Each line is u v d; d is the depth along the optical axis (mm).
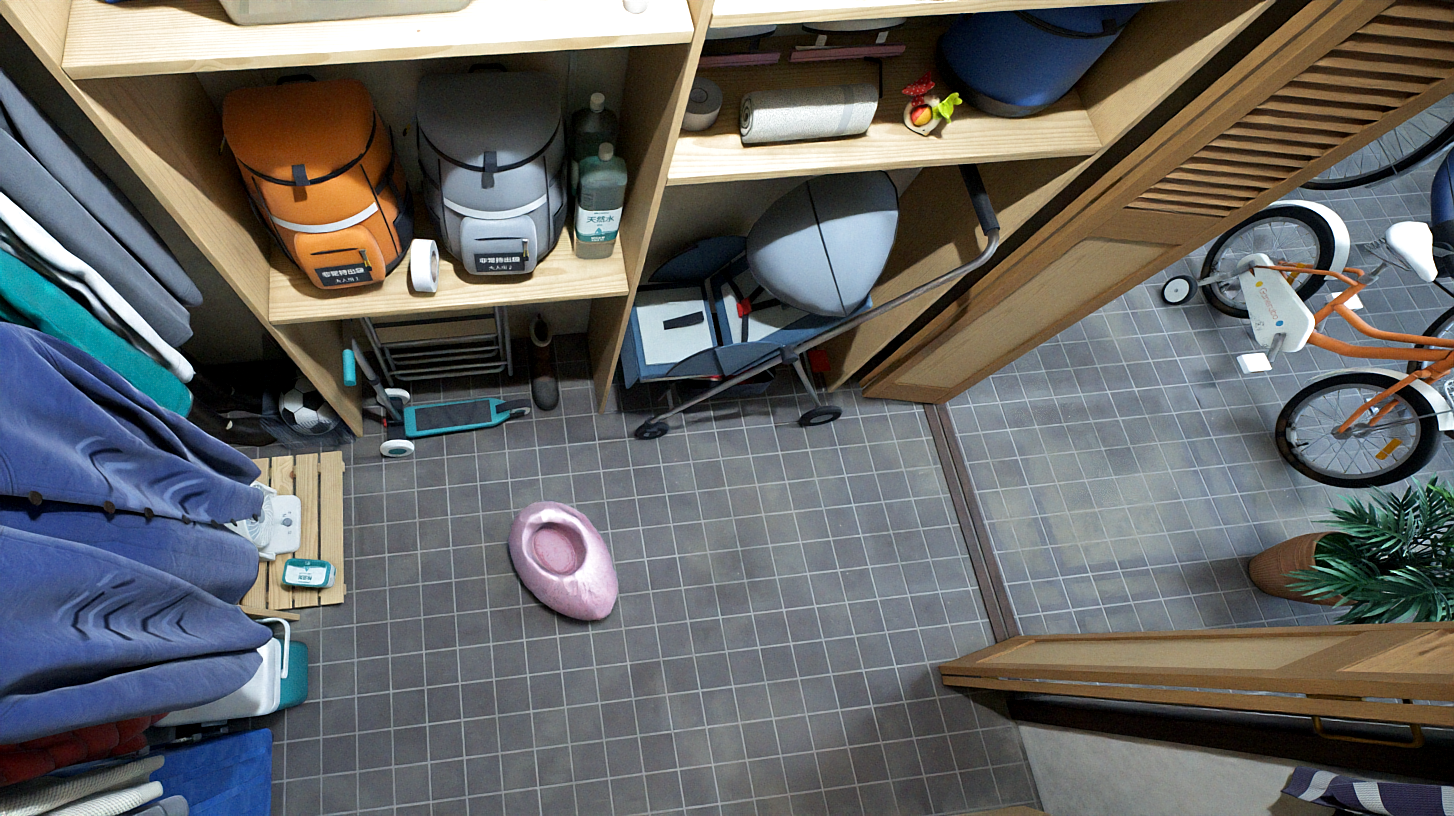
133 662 775
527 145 1128
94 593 724
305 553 2016
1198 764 1423
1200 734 1399
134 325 1065
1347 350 2047
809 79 1199
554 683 1956
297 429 2048
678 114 985
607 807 1856
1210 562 2132
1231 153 1159
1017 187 1371
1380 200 2622
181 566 893
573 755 1896
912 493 2177
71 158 964
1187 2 1009
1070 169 1242
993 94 1139
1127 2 884
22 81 1159
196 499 998
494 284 1459
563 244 1498
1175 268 2490
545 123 1134
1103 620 2063
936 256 1647
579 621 2015
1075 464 2226
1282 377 2356
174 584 874
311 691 1930
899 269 1805
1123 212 1312
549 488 2146
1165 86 1054
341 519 2053
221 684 930
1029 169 1336
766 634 2019
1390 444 1977
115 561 748
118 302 1019
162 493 920
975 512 2158
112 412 824
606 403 2247
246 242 1340
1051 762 1840
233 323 2008
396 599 2020
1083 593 2088
